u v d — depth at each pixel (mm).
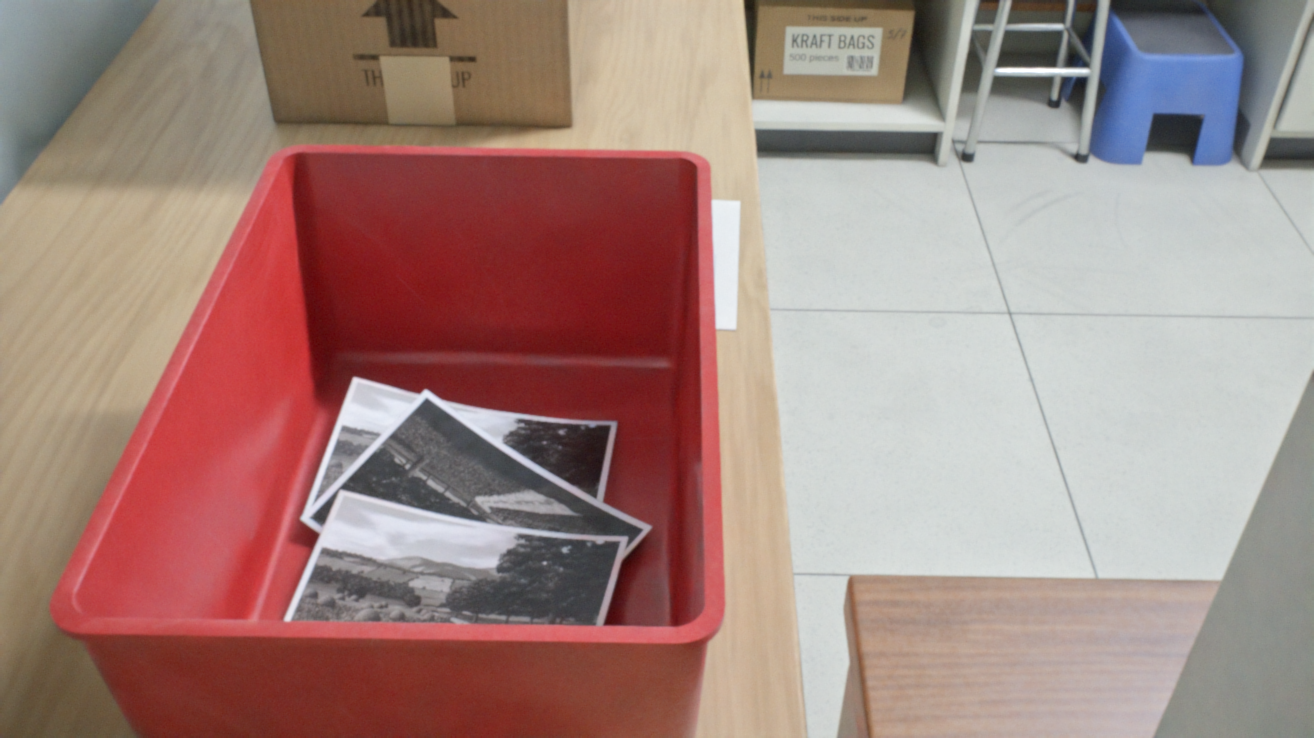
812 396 2012
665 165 634
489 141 902
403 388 688
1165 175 2553
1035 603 548
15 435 660
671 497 625
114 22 1045
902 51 2491
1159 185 2523
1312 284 2266
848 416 1976
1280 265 2311
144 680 423
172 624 402
